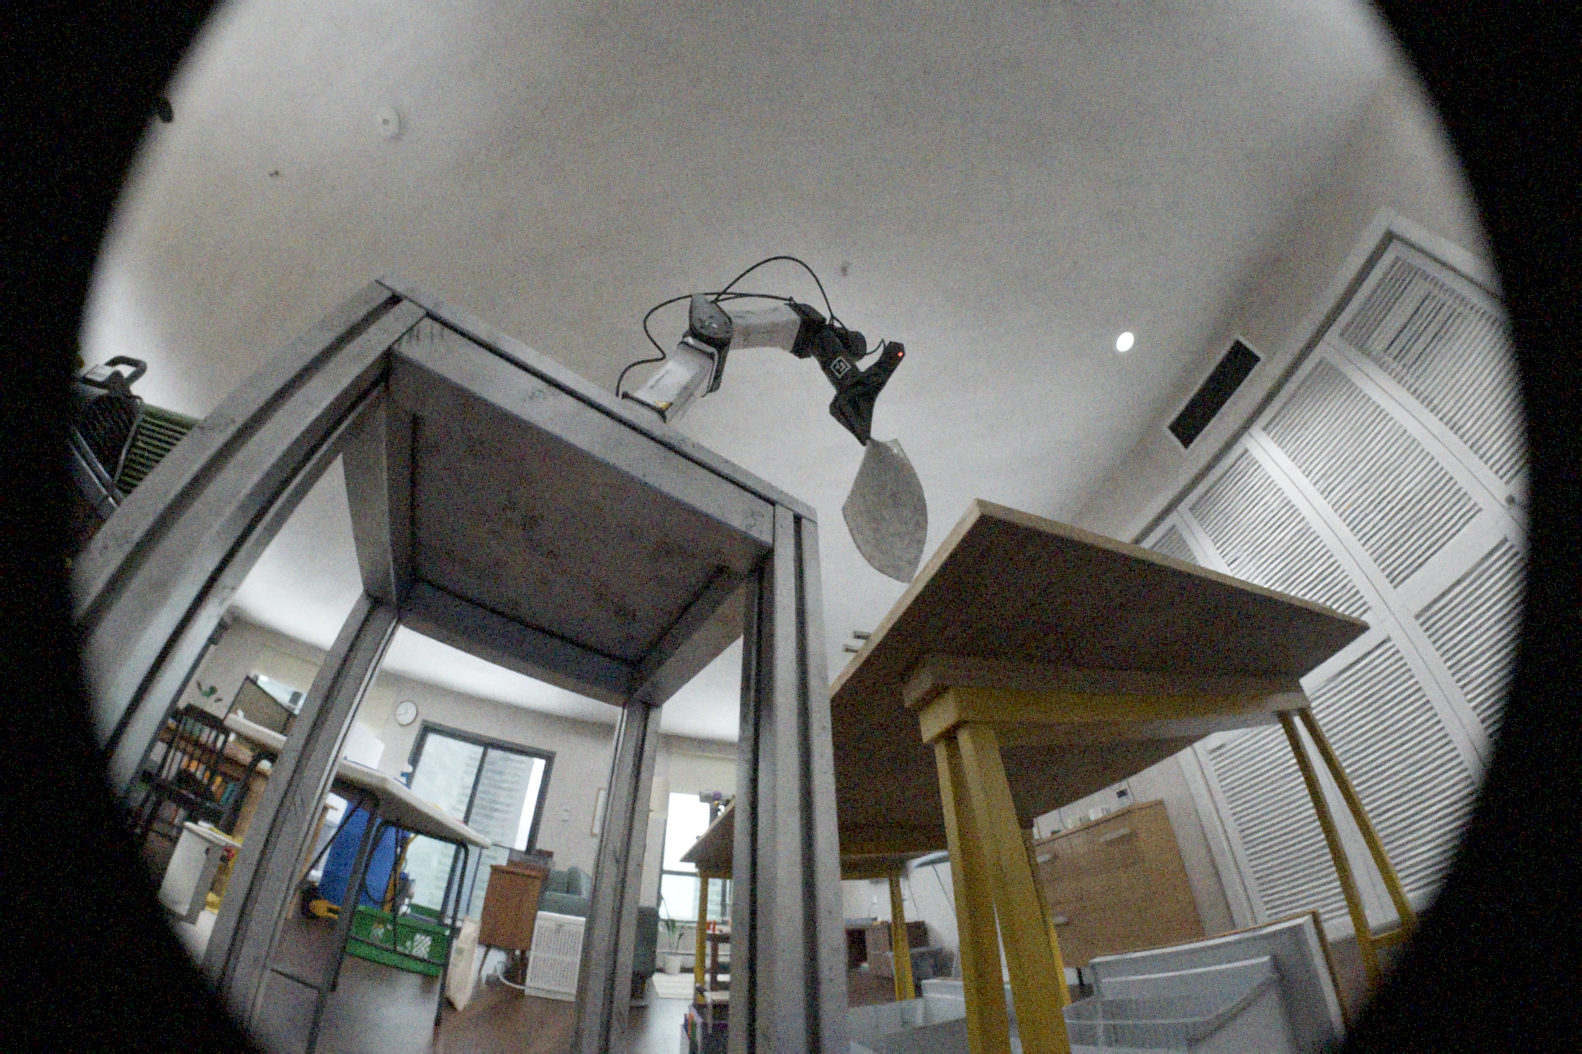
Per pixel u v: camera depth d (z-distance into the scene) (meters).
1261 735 1.465
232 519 0.109
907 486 0.661
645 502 0.266
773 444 2.448
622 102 1.370
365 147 1.302
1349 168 1.202
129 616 0.070
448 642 0.390
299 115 1.142
